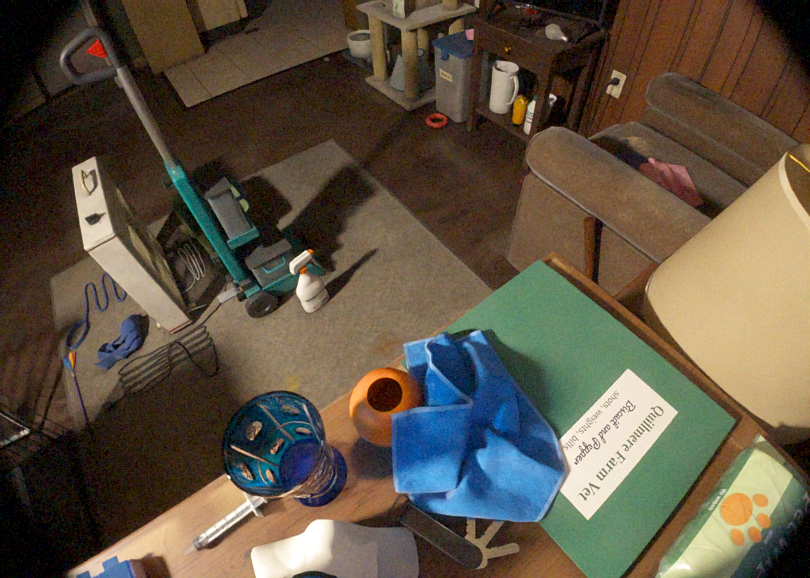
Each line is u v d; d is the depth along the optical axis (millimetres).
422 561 343
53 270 1677
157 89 2673
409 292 1536
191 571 336
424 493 371
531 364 442
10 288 1624
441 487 361
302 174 1980
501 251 1653
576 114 1885
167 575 333
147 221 1835
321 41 2980
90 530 1019
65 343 1437
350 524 317
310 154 2077
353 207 1826
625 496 358
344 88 2498
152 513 1085
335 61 2745
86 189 1141
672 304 490
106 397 1305
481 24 1663
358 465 395
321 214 1805
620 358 443
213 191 1119
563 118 1974
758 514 293
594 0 1413
